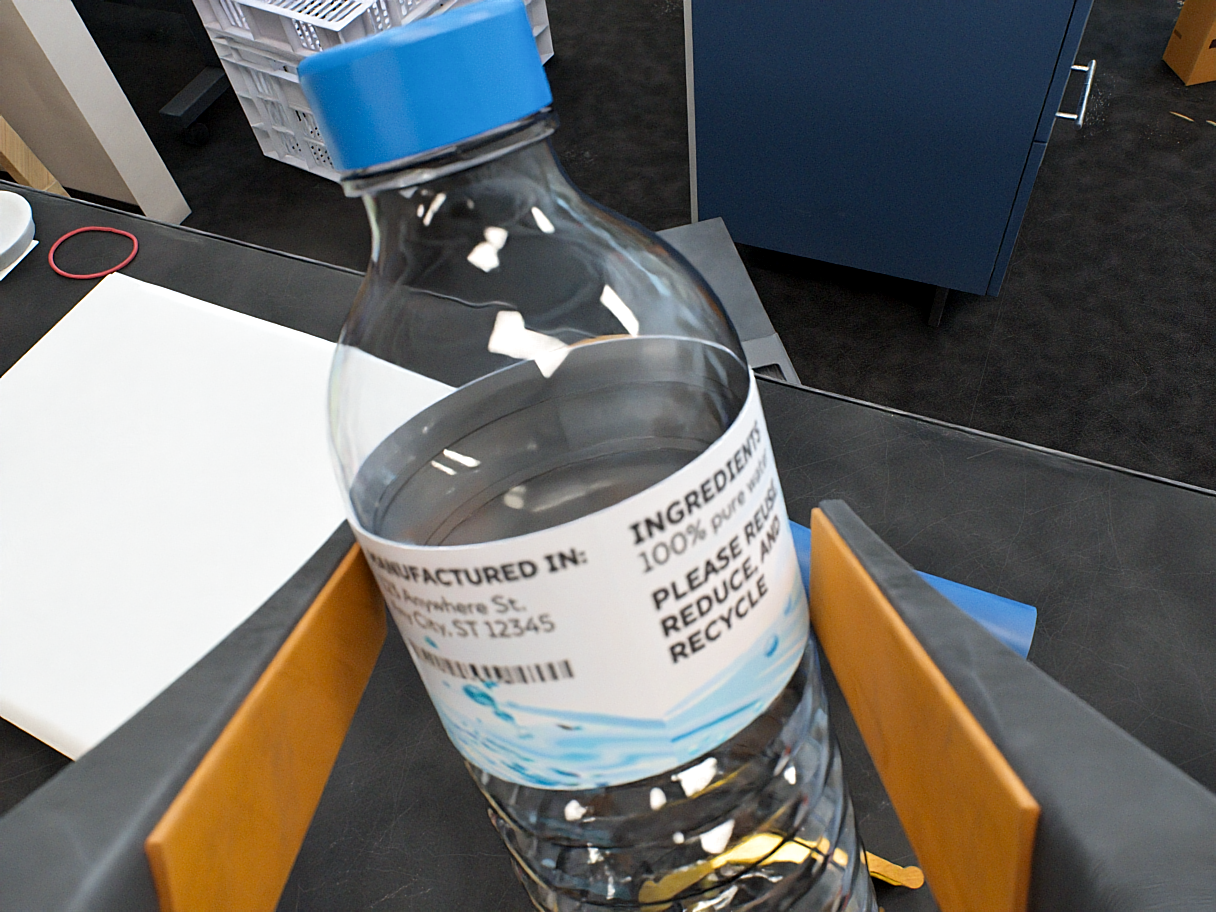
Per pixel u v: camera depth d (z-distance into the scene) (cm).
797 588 13.0
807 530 41.4
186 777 7.6
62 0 169.5
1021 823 6.9
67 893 6.2
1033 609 38.2
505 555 10.5
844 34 134.7
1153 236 178.7
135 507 49.0
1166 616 41.5
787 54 140.6
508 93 10.2
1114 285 172.5
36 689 43.5
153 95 238.1
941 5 126.2
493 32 10.0
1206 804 6.7
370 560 11.9
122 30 258.1
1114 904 6.0
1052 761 7.2
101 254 62.4
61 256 62.7
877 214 156.5
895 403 161.7
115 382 54.3
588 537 10.4
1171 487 45.2
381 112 9.9
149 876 6.9
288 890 38.2
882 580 10.8
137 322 56.9
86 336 56.8
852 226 160.5
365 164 10.3
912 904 35.9
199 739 8.0
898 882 33.5
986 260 155.0
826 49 137.6
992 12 124.3
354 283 58.6
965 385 162.5
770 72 144.1
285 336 55.2
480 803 39.5
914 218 154.2
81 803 7.1
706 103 153.0
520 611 10.8
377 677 43.2
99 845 6.7
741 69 145.6
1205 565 42.7
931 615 9.8
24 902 6.1
